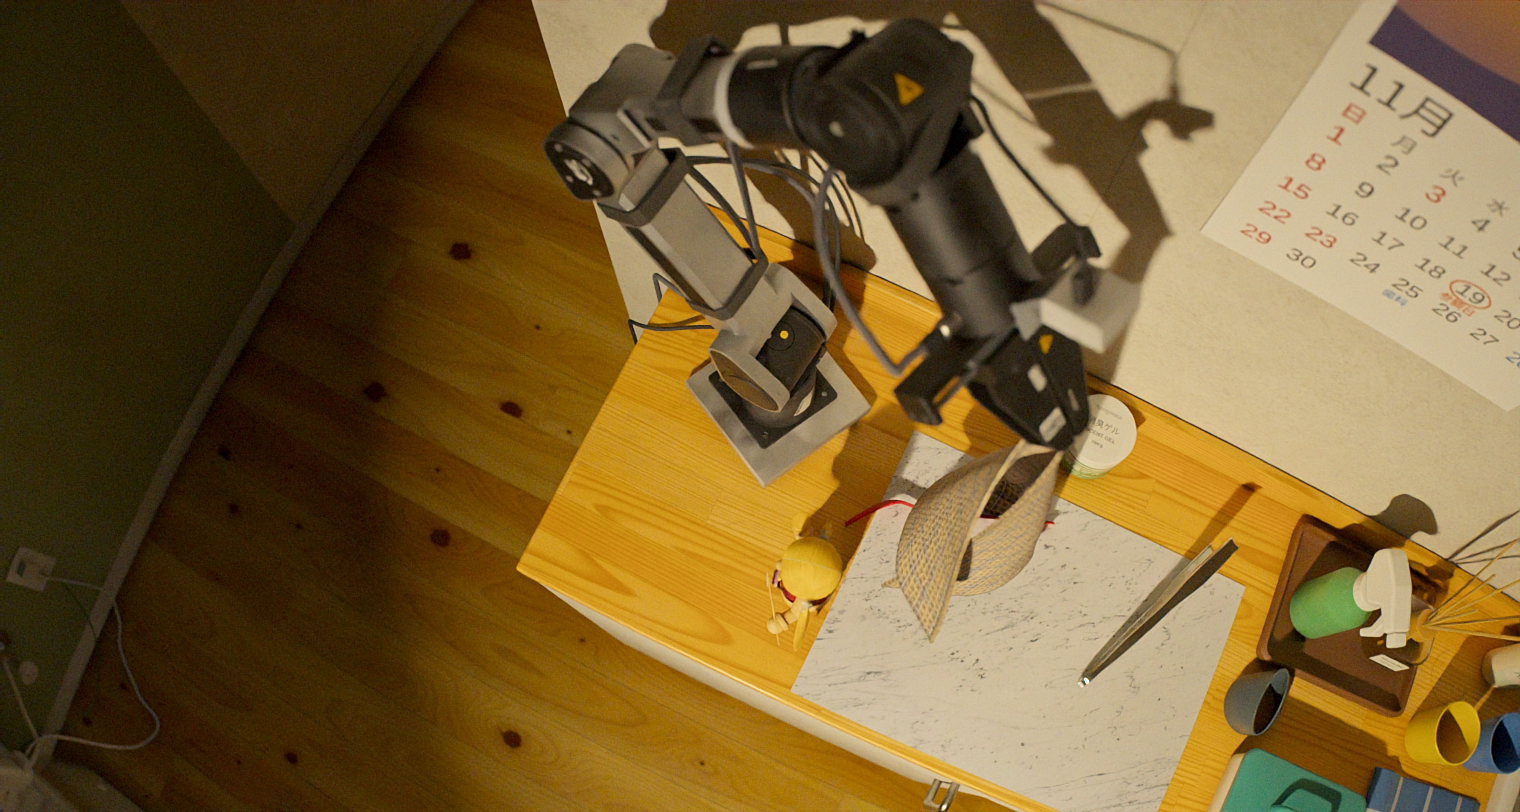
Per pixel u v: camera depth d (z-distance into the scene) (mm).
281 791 1714
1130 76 607
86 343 1495
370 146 2071
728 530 1024
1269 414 896
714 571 1013
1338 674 959
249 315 1929
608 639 1788
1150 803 937
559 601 1808
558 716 1753
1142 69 595
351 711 1756
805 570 877
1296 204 621
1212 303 789
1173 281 792
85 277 1432
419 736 1744
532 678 1771
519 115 2079
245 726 1747
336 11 1750
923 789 1707
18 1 1036
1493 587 938
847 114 483
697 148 969
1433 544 935
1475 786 918
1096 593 997
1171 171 671
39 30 1103
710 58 600
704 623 999
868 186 508
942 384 540
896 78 478
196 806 1703
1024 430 605
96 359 1536
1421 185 532
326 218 2027
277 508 1861
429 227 2012
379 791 1716
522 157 2050
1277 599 970
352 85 1919
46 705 1677
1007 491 1013
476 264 1987
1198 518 1016
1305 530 996
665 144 990
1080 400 593
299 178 1900
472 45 2135
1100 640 984
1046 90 663
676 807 1707
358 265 1994
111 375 1592
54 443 1500
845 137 497
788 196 977
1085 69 624
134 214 1487
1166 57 574
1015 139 731
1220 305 786
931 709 971
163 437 1811
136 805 1686
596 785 1719
